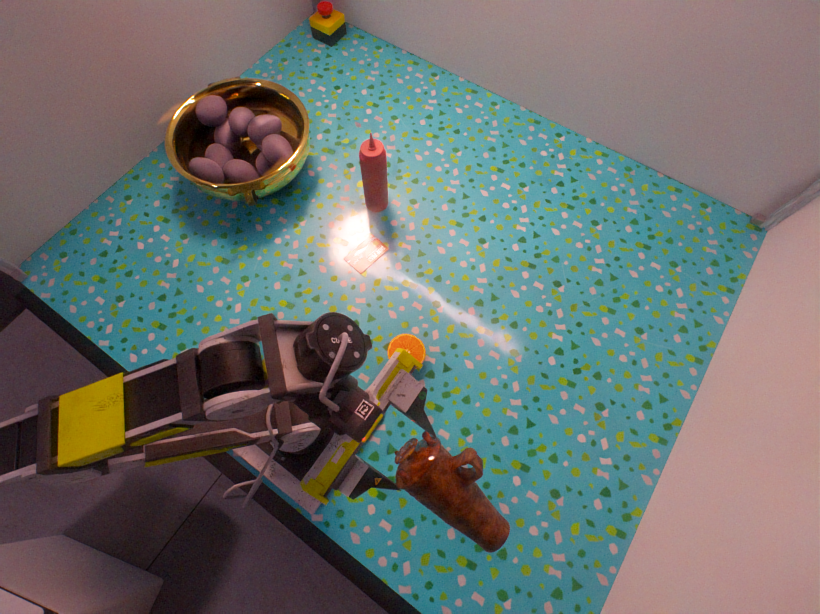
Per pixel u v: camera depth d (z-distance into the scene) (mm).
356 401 387
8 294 1878
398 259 900
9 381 1735
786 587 412
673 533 614
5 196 811
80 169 900
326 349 383
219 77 1060
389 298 866
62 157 858
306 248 912
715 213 939
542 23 875
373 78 1102
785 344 634
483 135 1027
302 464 717
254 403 383
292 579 1467
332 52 1139
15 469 410
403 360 490
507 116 1050
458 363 814
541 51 923
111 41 819
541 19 870
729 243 910
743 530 501
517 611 664
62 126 828
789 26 660
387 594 676
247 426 568
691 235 918
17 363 1763
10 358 1771
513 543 699
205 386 380
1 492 1577
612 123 957
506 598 670
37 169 831
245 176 912
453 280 881
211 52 1006
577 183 972
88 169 913
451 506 473
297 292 873
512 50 960
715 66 758
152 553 1499
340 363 386
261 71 1114
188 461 1614
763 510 491
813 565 401
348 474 460
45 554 1322
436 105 1065
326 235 924
